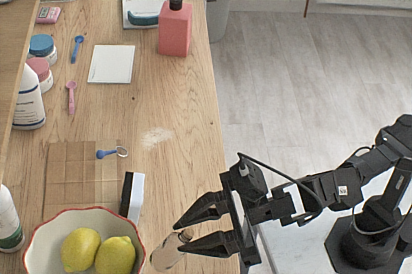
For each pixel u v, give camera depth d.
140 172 1.276
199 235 1.173
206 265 1.126
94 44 1.570
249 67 2.916
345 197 0.857
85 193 1.224
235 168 0.773
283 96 2.784
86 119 1.377
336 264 1.340
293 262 1.351
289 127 2.646
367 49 3.081
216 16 2.888
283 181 2.431
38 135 1.335
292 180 0.700
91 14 1.665
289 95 2.791
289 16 3.241
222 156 1.319
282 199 0.811
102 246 1.047
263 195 0.773
